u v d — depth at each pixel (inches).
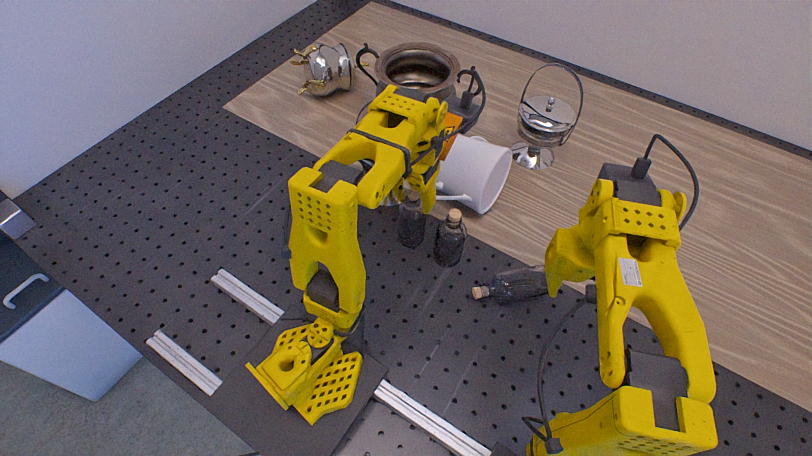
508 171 25.48
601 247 11.77
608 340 10.16
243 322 21.36
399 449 18.54
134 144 28.62
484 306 22.33
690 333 10.06
